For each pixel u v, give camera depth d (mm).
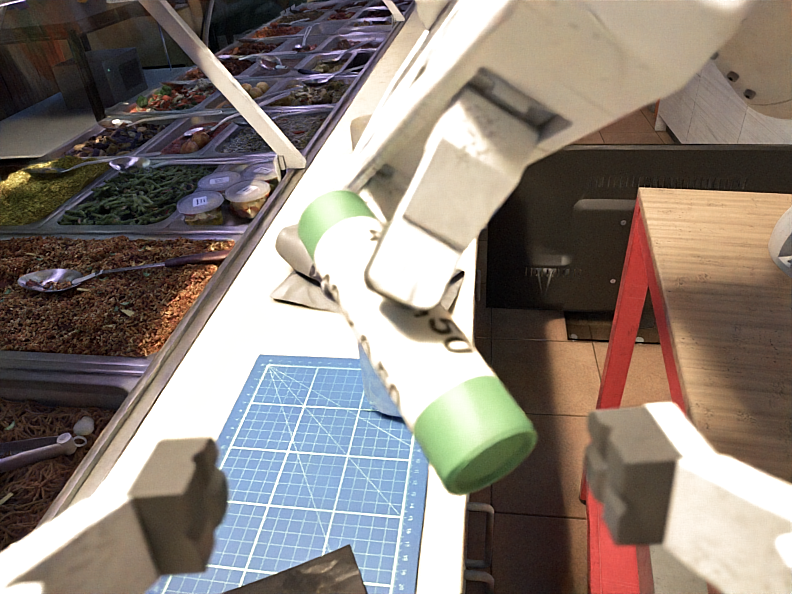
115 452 466
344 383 512
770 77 280
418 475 424
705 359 549
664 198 833
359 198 182
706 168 1464
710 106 2392
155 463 94
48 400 686
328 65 1986
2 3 697
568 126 119
